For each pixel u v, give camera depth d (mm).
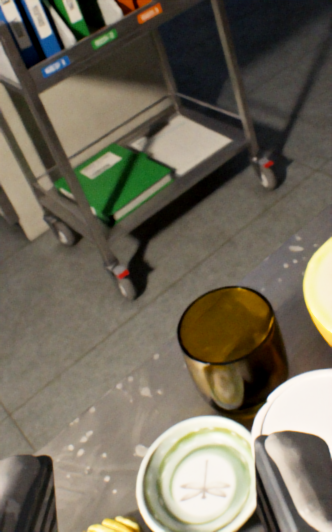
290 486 103
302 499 99
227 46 1851
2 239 2299
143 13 1637
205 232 2048
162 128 2212
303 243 660
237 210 2095
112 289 1948
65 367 1751
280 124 2433
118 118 2306
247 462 476
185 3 1710
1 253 2235
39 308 1964
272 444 115
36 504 104
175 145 2112
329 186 2073
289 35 3014
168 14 1687
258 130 2439
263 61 2874
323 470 108
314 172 2150
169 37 3353
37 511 103
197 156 2025
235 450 487
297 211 2016
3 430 1637
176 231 2089
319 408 411
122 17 1611
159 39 2159
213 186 2231
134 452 519
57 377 1730
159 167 1967
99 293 1949
